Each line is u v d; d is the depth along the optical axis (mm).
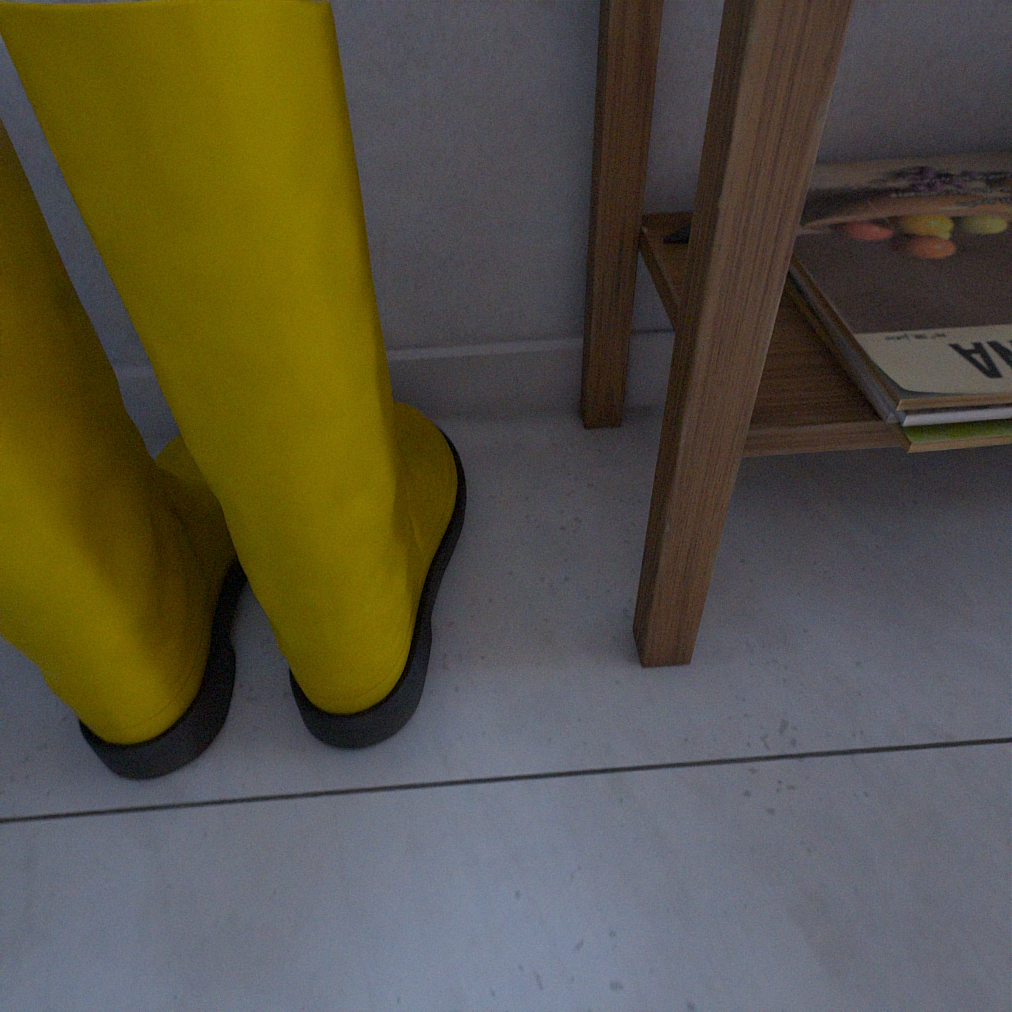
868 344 375
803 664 480
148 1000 361
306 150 234
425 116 511
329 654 386
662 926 375
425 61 489
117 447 349
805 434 373
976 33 500
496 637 503
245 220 226
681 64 500
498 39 483
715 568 539
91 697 381
